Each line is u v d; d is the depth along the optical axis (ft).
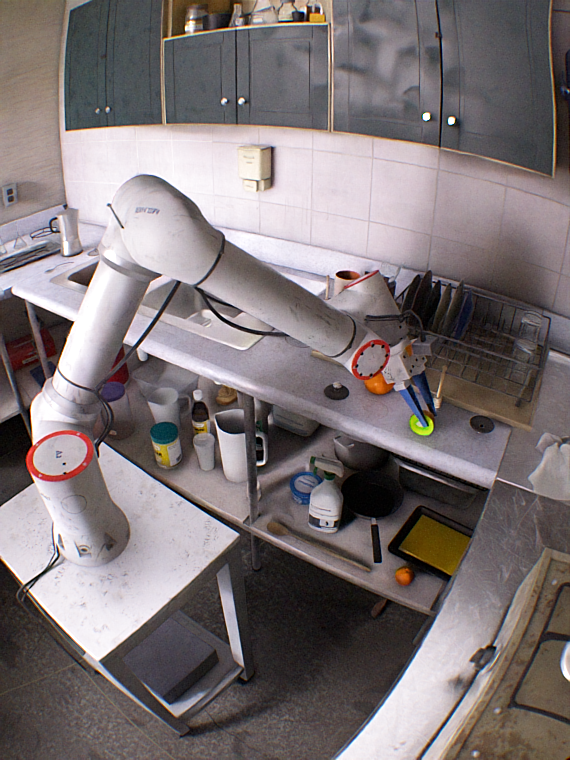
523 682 1.295
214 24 3.654
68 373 2.540
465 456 3.119
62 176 7.430
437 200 4.408
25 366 7.439
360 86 3.260
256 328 4.535
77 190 7.401
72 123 5.198
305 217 5.361
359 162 4.668
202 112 4.162
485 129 2.901
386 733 1.544
